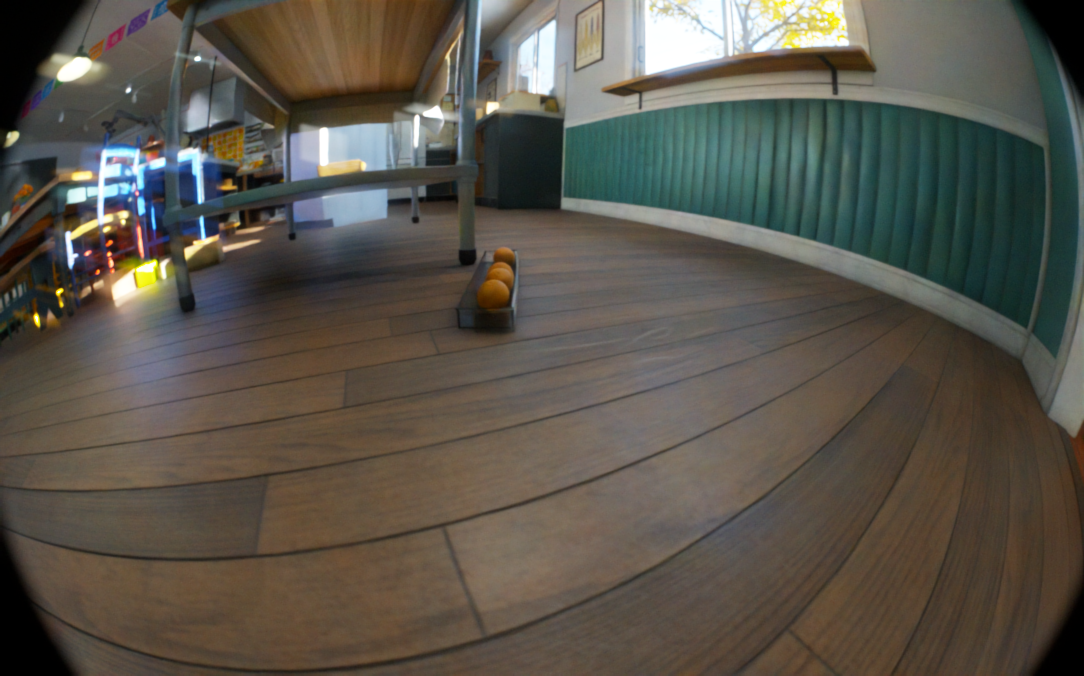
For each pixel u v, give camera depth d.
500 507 0.225
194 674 0.060
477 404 0.336
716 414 0.328
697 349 0.465
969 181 0.558
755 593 0.156
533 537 0.204
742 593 0.158
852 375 0.401
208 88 2.795
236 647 0.092
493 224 1.818
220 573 0.129
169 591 0.097
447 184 5.451
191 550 0.133
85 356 0.323
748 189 1.532
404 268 0.860
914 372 0.408
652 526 0.211
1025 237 0.384
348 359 0.405
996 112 0.315
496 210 2.913
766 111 1.294
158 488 0.165
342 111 1.585
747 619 0.141
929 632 0.082
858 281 1.119
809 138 1.151
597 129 2.523
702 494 0.235
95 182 0.654
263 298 0.647
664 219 2.119
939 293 0.792
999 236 0.498
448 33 0.845
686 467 0.262
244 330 0.480
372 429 0.289
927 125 0.639
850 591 0.138
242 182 3.809
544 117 2.838
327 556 0.169
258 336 0.459
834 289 0.919
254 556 0.152
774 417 0.320
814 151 1.152
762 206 1.486
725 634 0.136
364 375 0.373
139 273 0.905
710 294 0.724
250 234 2.655
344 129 1.958
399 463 0.255
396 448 0.270
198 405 0.279
